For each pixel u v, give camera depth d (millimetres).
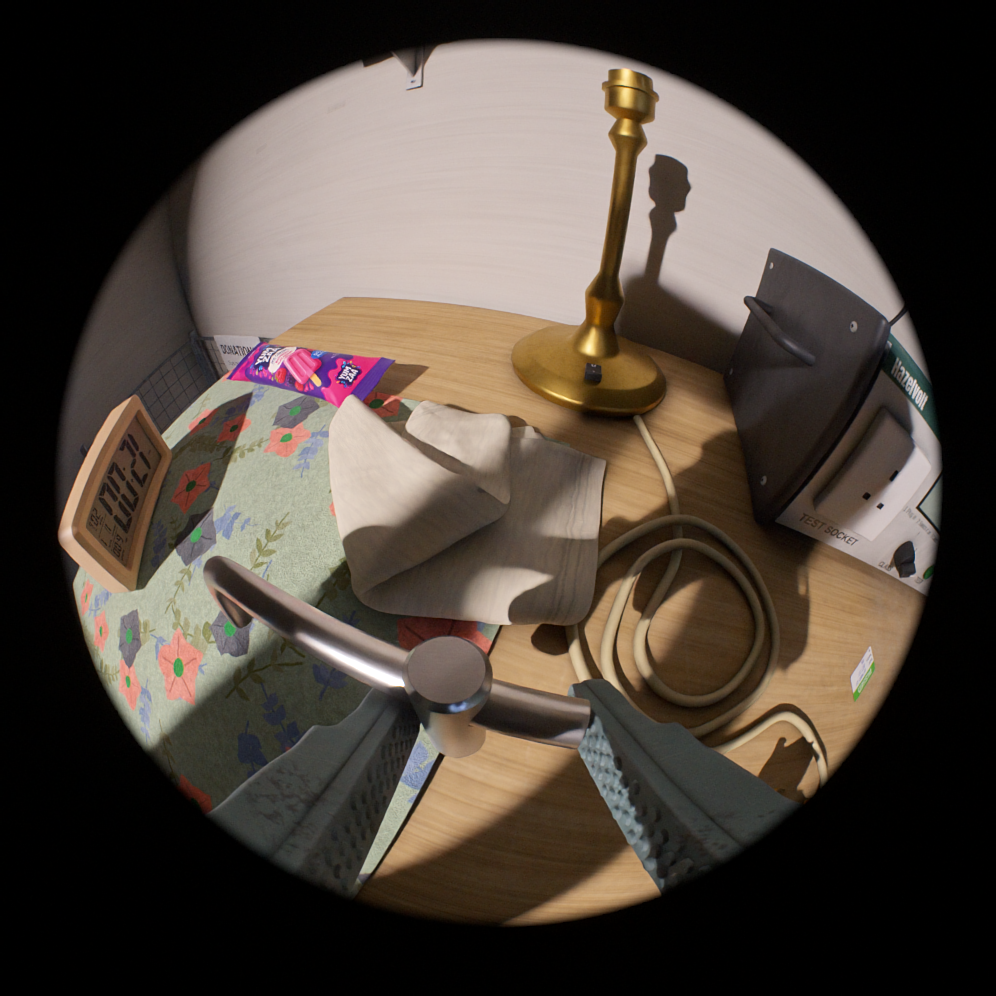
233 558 151
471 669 57
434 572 143
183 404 756
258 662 117
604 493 197
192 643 113
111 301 288
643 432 227
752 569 155
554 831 80
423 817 84
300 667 119
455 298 405
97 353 315
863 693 80
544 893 52
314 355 235
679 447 227
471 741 66
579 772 100
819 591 145
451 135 224
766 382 192
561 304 361
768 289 186
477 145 231
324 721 105
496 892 54
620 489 199
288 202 328
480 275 368
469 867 65
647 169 198
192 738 75
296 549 159
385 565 134
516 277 354
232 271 474
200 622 122
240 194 309
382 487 162
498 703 56
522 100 169
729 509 191
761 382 201
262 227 374
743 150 120
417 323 348
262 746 89
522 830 81
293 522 170
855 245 106
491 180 265
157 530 154
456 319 355
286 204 332
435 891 52
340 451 183
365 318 365
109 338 346
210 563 78
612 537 177
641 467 212
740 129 97
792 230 160
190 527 160
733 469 215
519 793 94
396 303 397
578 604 136
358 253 389
